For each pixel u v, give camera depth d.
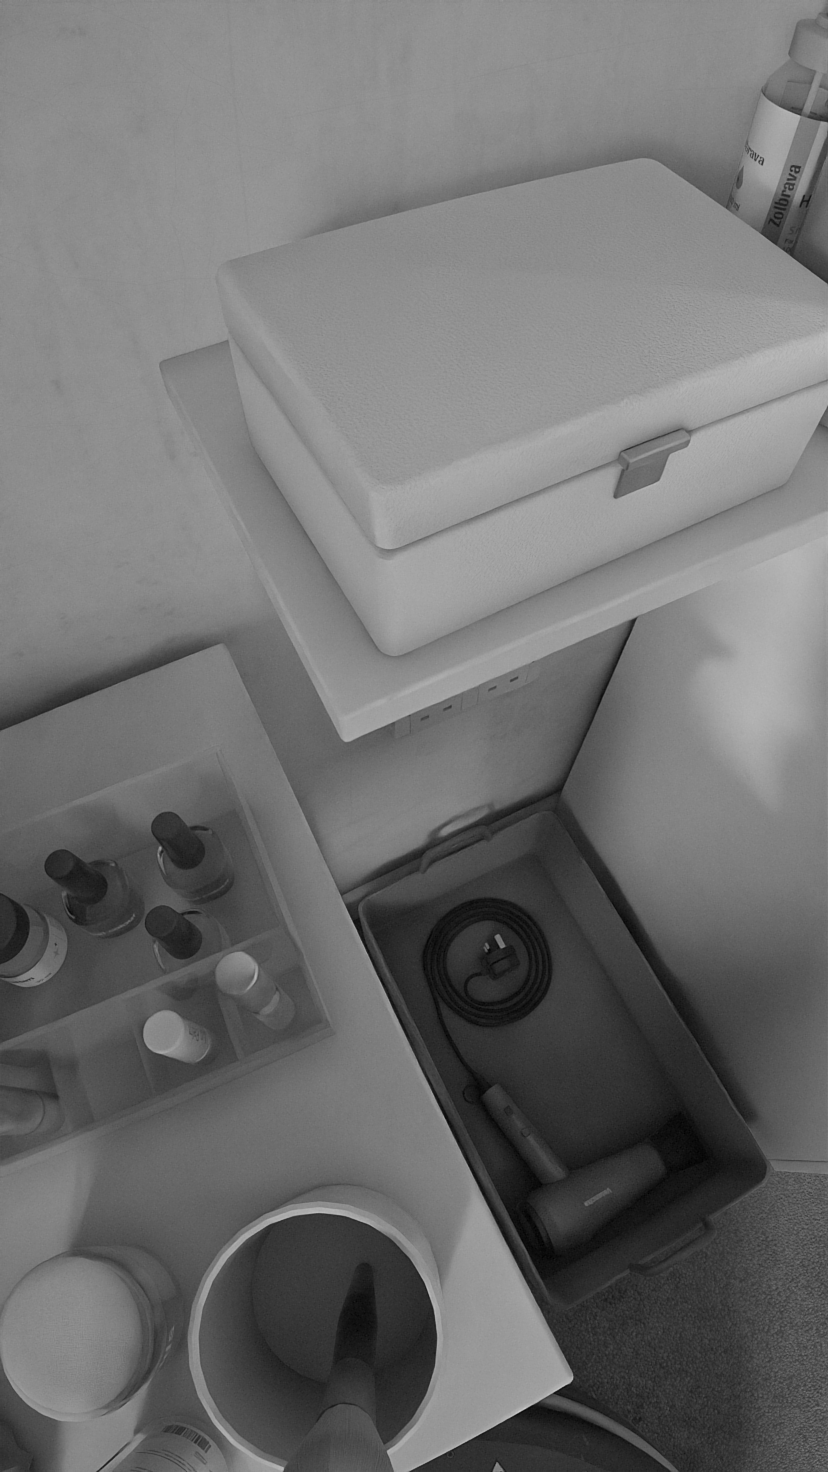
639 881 0.977
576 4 0.274
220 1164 0.338
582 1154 1.000
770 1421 0.844
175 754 0.436
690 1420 0.849
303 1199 0.265
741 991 0.837
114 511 0.382
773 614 0.559
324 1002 0.374
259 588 0.481
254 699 0.579
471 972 1.113
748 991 0.822
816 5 0.308
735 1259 0.941
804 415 0.258
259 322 0.222
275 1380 0.273
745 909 0.762
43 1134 0.331
